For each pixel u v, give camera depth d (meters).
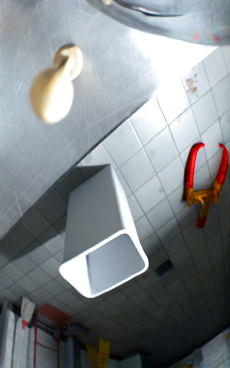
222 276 2.208
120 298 1.993
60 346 2.215
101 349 2.443
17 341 1.695
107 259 1.113
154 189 1.352
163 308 2.290
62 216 1.385
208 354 3.646
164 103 1.071
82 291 0.992
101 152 1.188
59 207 1.347
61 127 0.161
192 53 0.136
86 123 0.162
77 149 0.172
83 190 1.205
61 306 1.986
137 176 1.290
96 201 1.053
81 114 0.158
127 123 1.116
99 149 1.178
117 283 0.984
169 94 1.046
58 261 1.609
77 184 1.275
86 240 0.903
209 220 1.584
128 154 1.210
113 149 1.186
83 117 0.159
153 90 0.152
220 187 1.310
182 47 0.134
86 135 0.167
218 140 1.208
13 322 1.798
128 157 1.220
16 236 1.443
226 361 3.345
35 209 1.337
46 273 1.680
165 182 1.334
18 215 0.199
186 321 2.776
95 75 0.144
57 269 1.660
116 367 2.937
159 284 1.957
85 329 2.281
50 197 1.302
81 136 0.167
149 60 0.140
